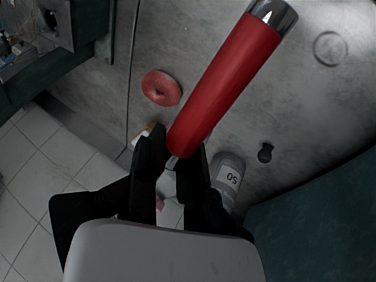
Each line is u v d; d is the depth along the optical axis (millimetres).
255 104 310
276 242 342
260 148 380
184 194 121
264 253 353
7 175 471
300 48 205
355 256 156
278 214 399
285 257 288
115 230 58
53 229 55
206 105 91
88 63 423
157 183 287
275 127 323
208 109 92
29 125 592
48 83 291
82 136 639
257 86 283
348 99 213
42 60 265
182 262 62
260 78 270
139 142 116
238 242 87
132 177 87
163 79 334
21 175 495
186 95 368
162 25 272
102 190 76
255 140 371
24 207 451
